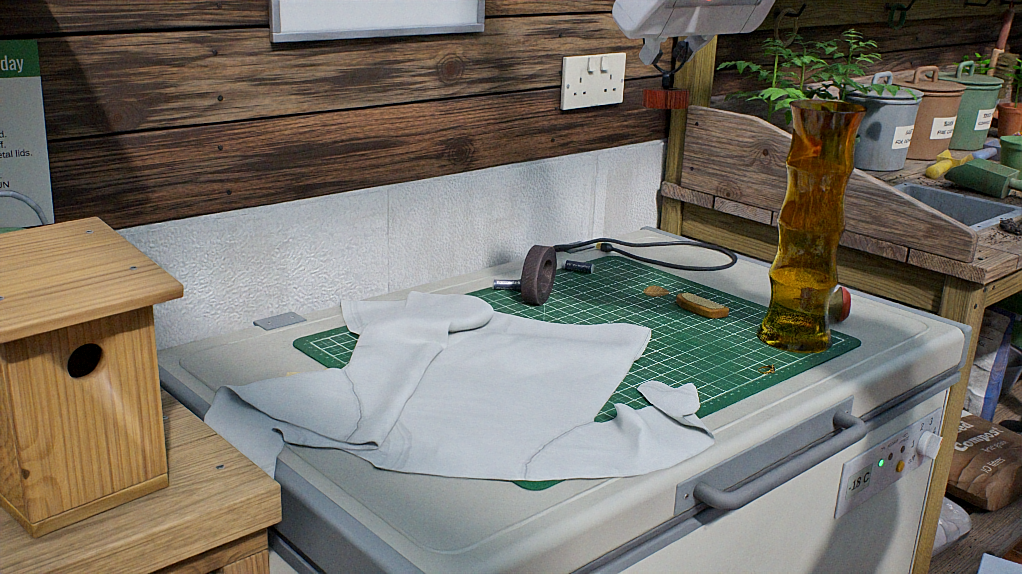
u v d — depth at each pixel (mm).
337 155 1417
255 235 1364
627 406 1059
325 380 1113
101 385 796
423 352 1191
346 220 1457
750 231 1782
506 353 1209
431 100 1515
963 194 1881
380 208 1492
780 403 1144
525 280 1366
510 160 1642
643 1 978
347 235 1466
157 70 1212
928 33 2450
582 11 1657
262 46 1294
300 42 1328
